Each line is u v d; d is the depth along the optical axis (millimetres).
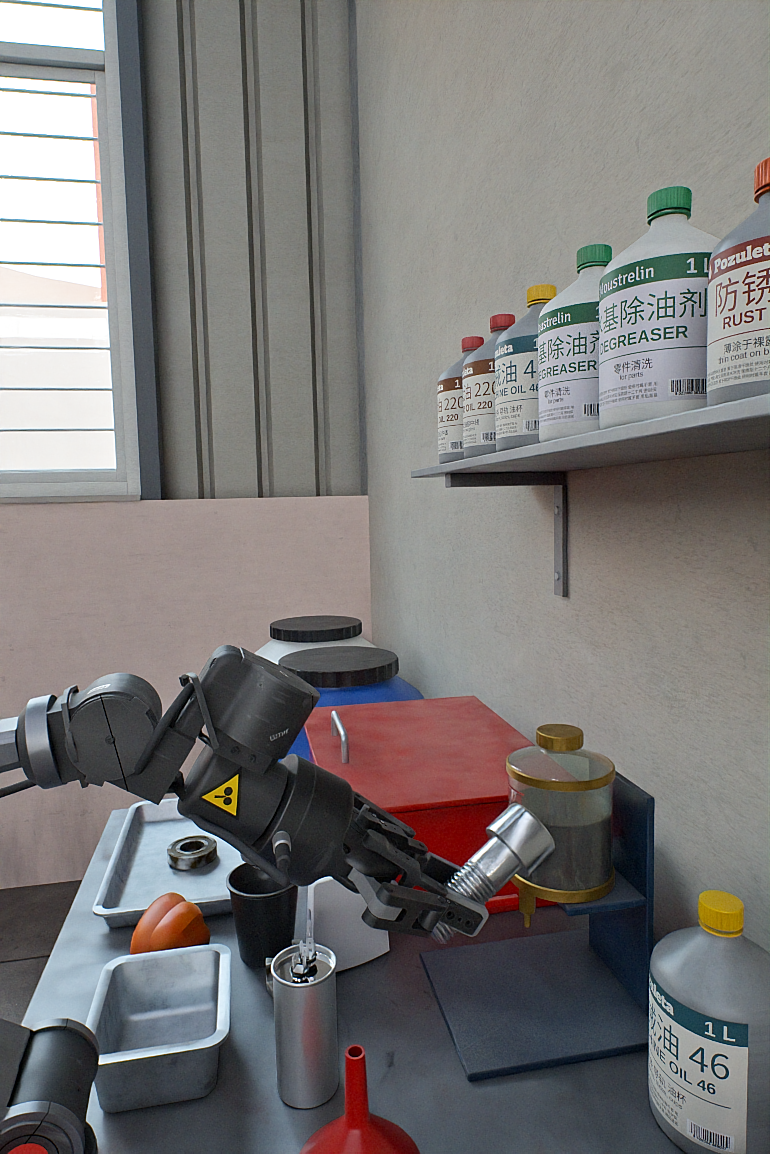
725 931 564
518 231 1207
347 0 2749
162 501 2601
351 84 2750
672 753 824
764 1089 533
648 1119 594
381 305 2354
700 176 735
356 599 2764
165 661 2647
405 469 2105
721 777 740
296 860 451
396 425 2201
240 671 450
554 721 1141
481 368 907
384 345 2332
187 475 2774
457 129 1505
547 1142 575
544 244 1108
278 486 2843
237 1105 618
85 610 2581
